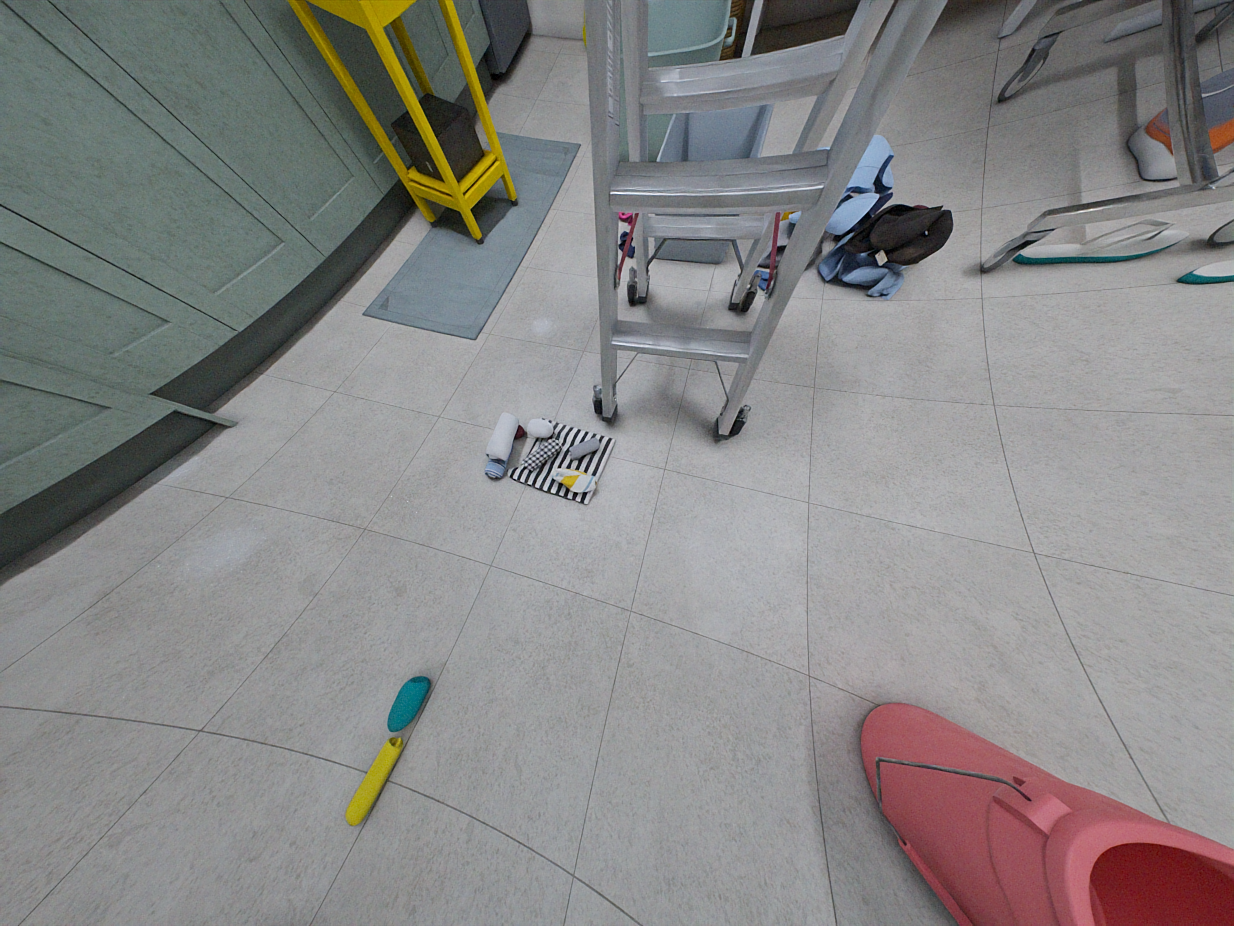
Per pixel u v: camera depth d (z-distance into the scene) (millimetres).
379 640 742
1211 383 857
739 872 565
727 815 586
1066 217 931
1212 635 675
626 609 724
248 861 635
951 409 878
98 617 824
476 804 618
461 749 649
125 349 916
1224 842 588
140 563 868
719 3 1377
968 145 1291
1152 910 526
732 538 773
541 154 1605
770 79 565
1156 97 1234
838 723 624
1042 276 1026
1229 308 927
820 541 756
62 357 868
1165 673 654
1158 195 909
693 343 676
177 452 996
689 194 483
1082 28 1415
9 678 792
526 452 925
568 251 1320
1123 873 537
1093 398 862
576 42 1972
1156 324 928
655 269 1232
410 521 859
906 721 577
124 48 908
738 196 473
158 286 936
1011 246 997
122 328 914
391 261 1352
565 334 1122
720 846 575
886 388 921
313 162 1155
